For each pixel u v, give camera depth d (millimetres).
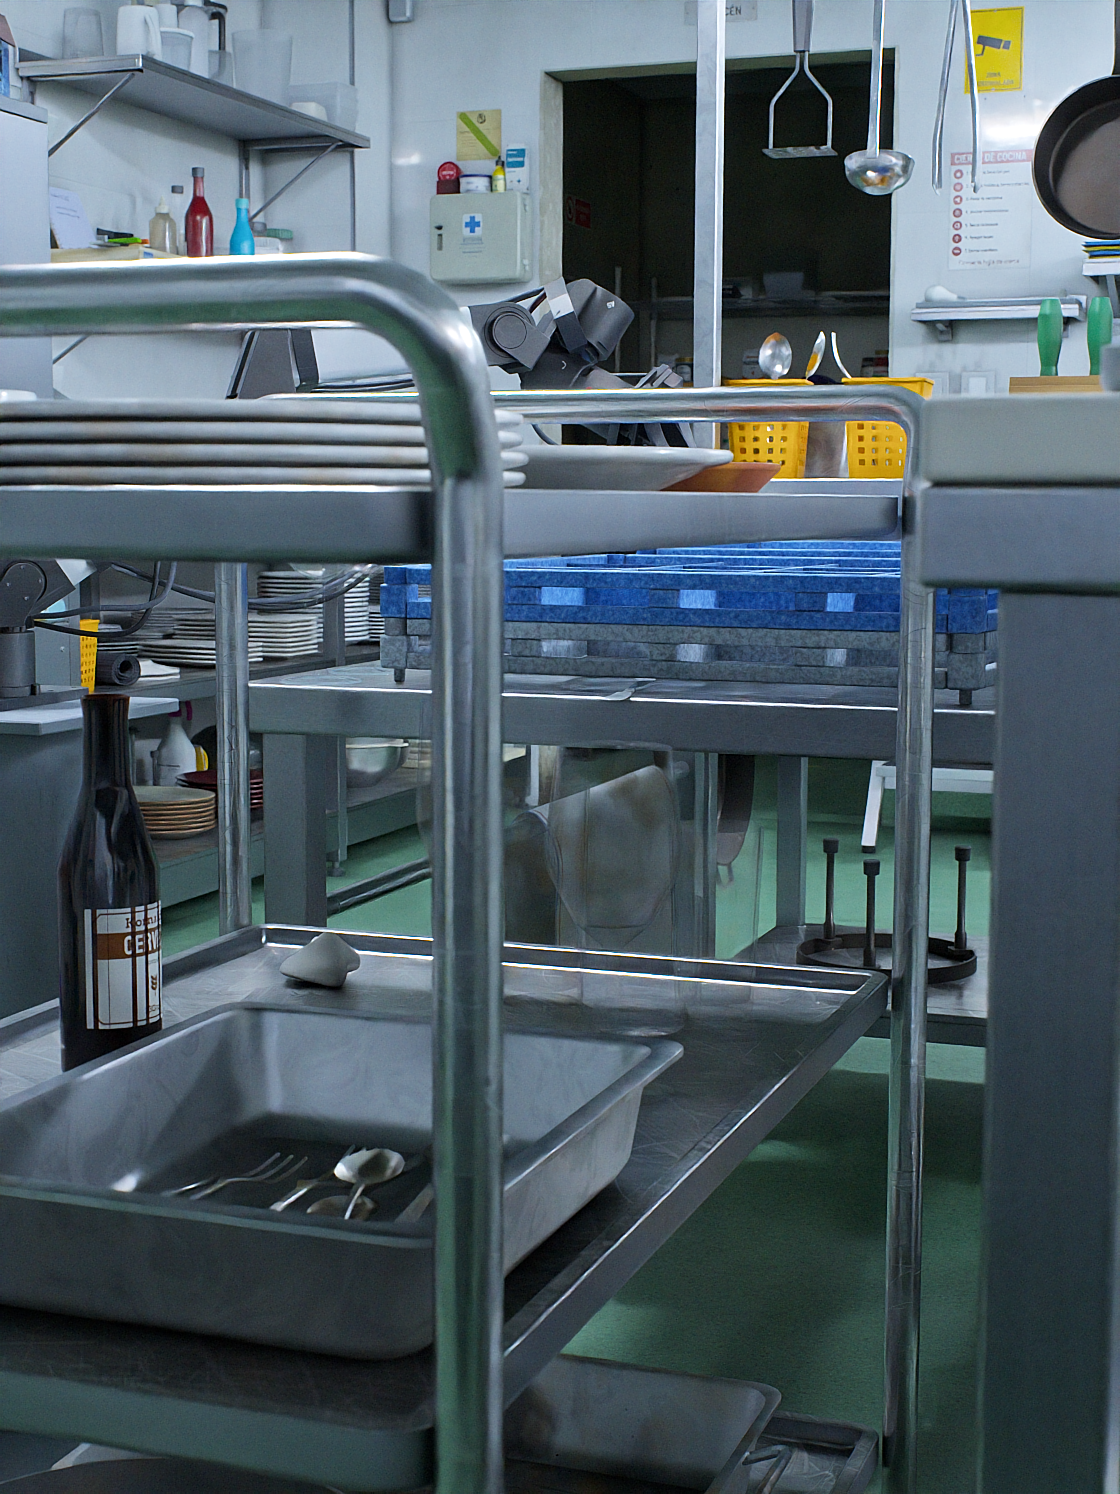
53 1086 1025
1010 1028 651
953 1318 2336
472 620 724
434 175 6147
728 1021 1432
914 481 1457
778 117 8903
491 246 5994
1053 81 5540
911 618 1466
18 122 3717
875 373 8674
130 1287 883
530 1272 965
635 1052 1108
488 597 725
